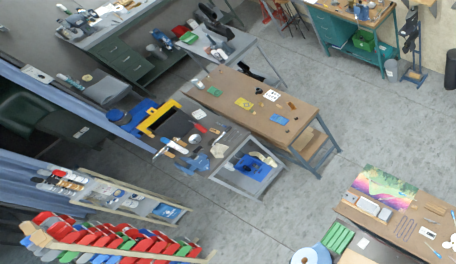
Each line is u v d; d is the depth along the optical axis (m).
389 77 3.996
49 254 1.758
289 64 4.275
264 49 4.422
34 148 3.488
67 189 2.211
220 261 3.011
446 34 3.502
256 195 3.153
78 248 1.880
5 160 2.534
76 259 1.947
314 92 4.029
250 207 3.275
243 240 3.107
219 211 3.257
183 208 3.134
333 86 4.076
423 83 4.088
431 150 3.593
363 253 2.234
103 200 2.536
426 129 3.735
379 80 4.120
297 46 4.446
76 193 2.257
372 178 2.407
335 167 3.497
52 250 1.762
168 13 4.097
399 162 3.521
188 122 2.587
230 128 2.628
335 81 4.118
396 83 4.092
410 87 4.057
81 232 1.915
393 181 2.393
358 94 4.007
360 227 2.952
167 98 4.001
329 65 4.260
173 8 4.122
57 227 1.848
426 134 3.701
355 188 2.368
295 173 3.464
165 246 2.584
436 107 3.895
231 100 2.795
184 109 2.750
